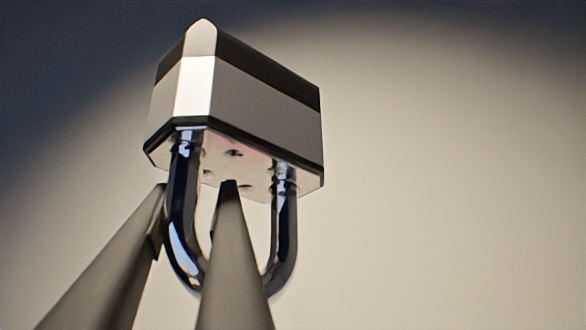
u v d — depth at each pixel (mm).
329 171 489
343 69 560
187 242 121
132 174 507
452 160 485
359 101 534
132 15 641
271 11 623
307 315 415
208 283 99
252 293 95
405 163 487
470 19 587
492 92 526
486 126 503
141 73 583
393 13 603
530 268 421
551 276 415
